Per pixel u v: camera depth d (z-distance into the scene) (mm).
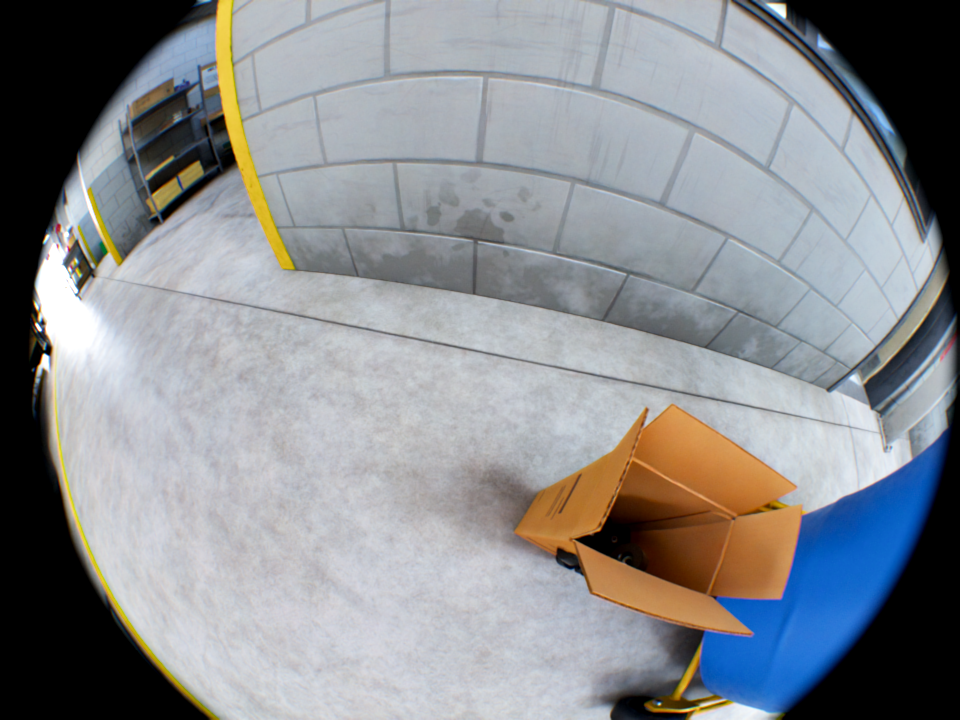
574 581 453
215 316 750
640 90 317
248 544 400
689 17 138
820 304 503
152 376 567
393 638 354
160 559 250
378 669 299
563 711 251
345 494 518
